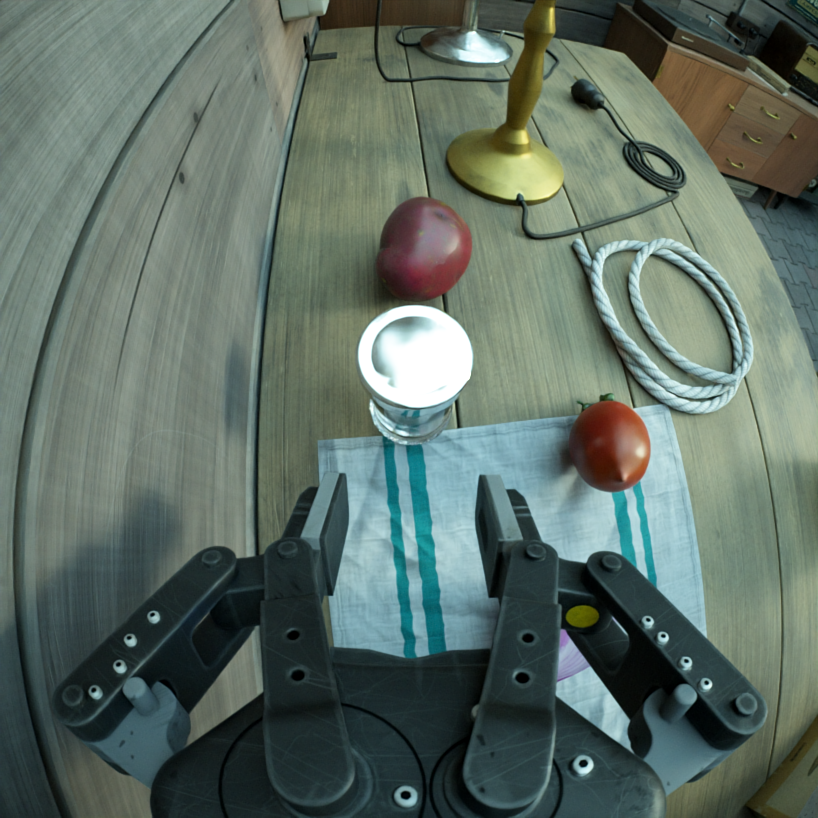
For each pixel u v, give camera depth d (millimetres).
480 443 295
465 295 335
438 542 272
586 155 410
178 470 176
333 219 360
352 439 293
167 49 131
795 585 255
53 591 83
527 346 322
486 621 254
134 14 95
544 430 299
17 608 71
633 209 383
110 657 57
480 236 357
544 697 53
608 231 368
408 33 516
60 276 97
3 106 54
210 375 221
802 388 321
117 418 130
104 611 104
